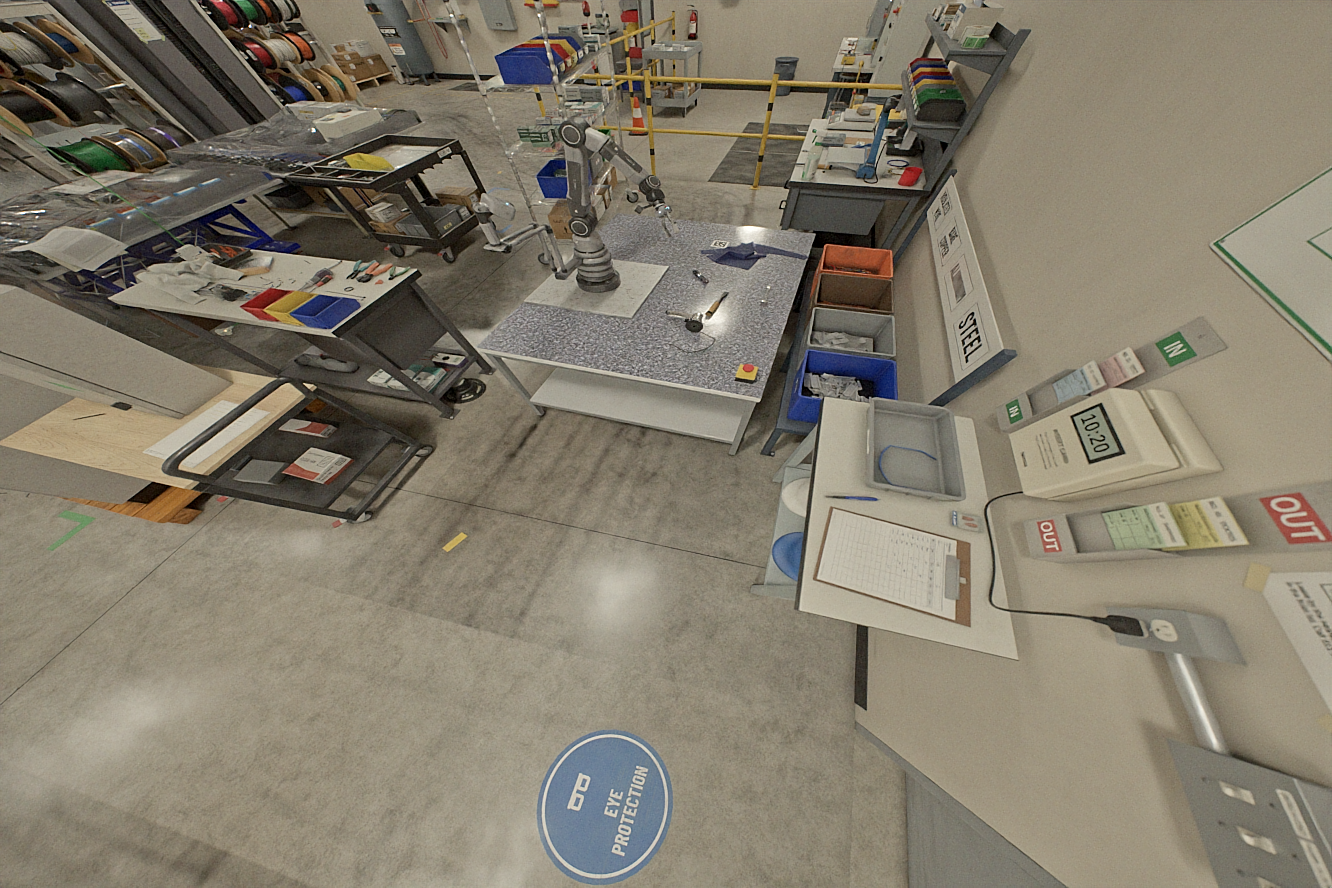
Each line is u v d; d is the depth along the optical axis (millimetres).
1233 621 503
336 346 1741
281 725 1332
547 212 3817
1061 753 656
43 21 2865
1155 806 523
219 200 2581
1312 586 448
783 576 1359
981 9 1613
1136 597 617
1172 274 714
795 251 1979
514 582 1619
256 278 1648
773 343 1535
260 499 1291
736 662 1430
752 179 4253
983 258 1397
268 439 1766
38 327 956
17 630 1529
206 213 2525
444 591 1600
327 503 1560
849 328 1884
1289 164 590
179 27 3337
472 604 1567
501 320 2739
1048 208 1121
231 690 1397
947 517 916
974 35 1576
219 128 3793
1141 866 519
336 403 1442
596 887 1095
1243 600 499
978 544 874
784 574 1363
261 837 1165
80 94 3039
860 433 1073
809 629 1495
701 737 1298
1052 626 738
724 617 1525
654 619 1524
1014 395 1028
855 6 5555
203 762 1274
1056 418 763
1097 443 662
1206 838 437
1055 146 1177
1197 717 484
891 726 1119
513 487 1901
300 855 1141
